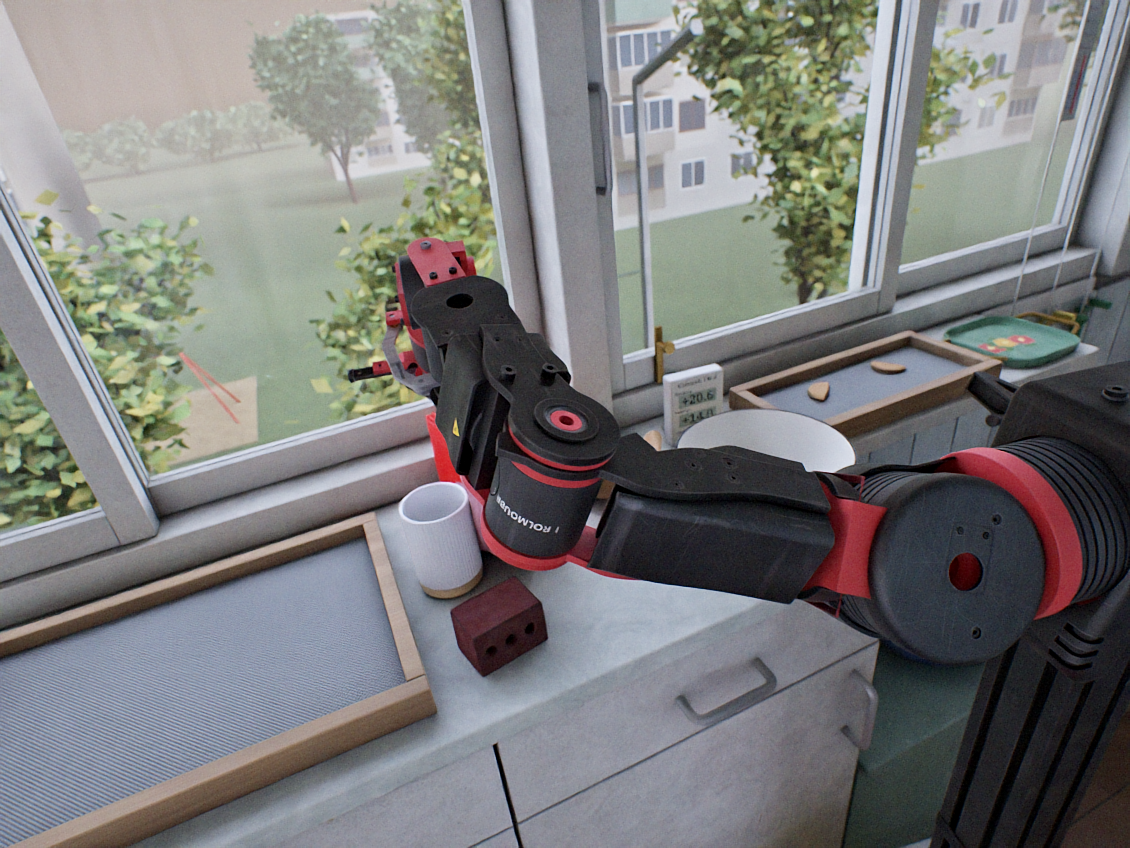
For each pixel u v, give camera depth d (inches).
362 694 22.98
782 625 27.59
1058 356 40.03
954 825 23.42
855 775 39.09
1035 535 13.27
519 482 12.60
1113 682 17.24
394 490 34.46
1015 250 50.39
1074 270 50.93
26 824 20.05
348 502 33.65
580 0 27.20
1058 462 14.16
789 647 28.53
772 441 32.29
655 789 28.88
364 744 21.90
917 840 48.00
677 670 25.86
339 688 23.33
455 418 14.73
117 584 30.49
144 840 19.81
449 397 15.24
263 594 28.31
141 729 22.70
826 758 34.57
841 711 33.05
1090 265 51.51
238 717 22.68
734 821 33.25
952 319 47.42
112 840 19.33
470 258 19.15
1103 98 47.31
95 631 27.41
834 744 34.27
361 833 22.34
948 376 37.16
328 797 20.41
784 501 13.25
